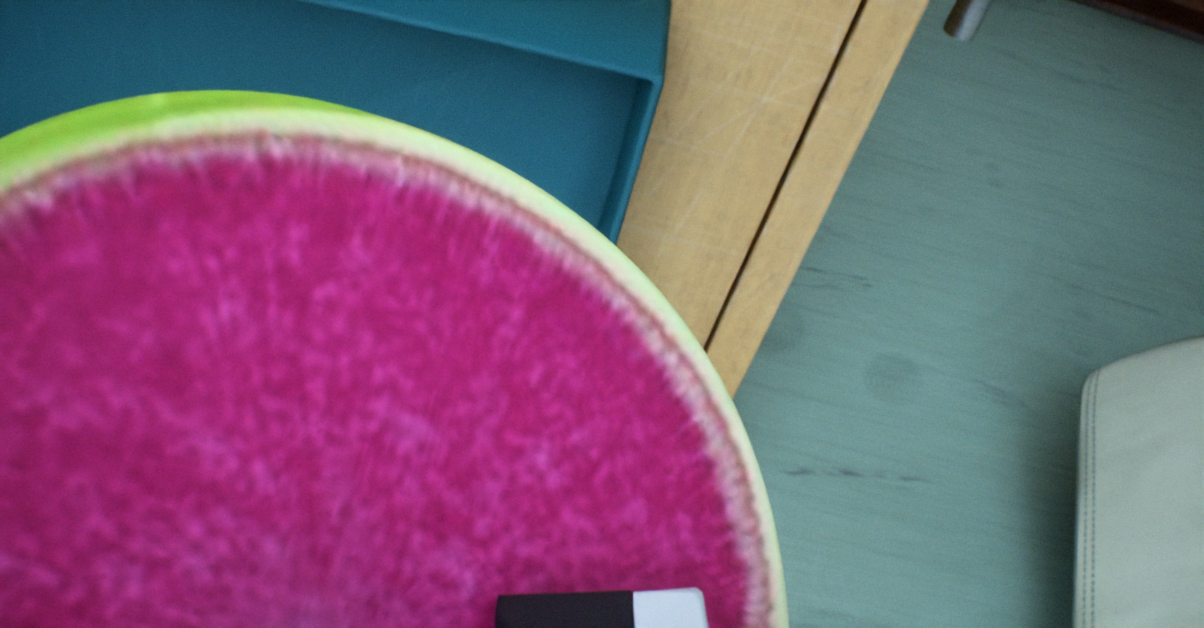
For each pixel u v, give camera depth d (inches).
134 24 16.12
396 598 3.70
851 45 15.65
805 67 15.84
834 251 32.93
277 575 3.52
